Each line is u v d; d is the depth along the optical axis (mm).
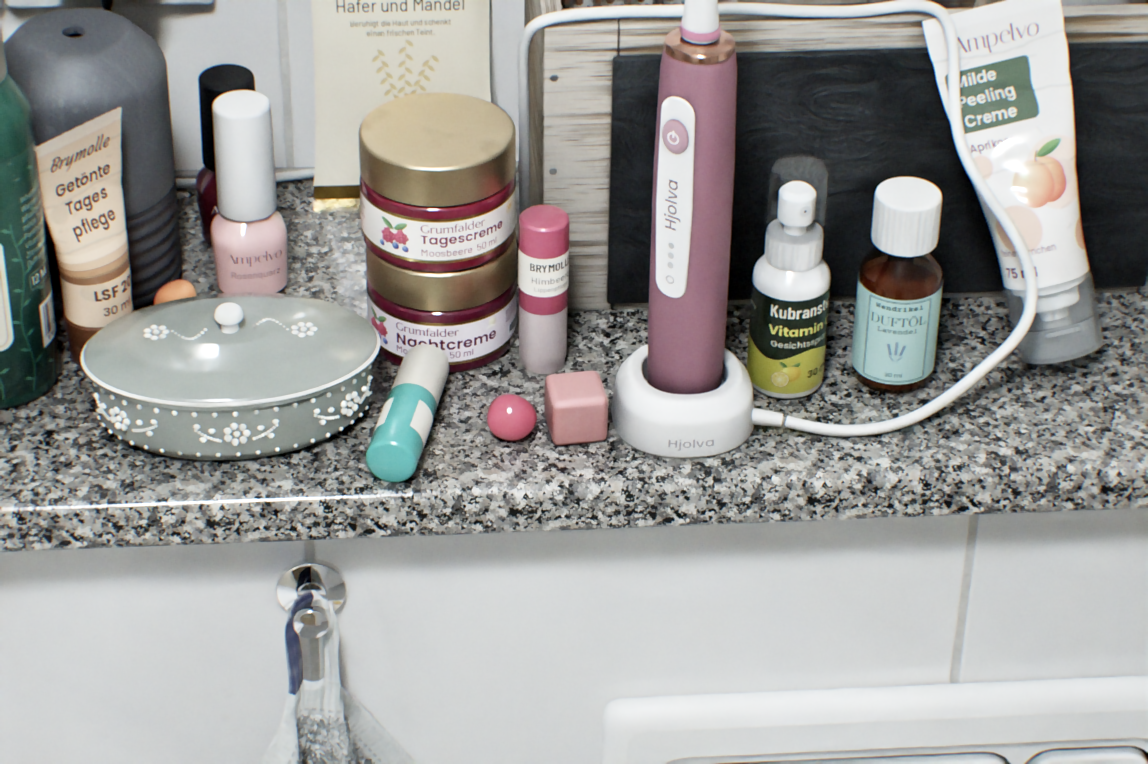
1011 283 1074
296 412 1023
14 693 1083
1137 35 1068
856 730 1111
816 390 1076
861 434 1049
